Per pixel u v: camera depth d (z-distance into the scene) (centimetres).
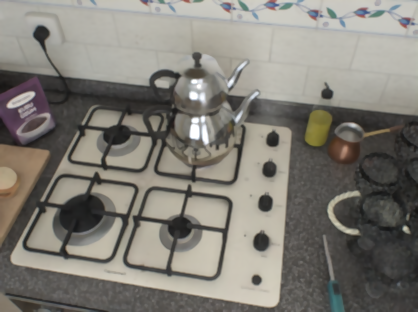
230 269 87.6
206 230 90.0
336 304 80.4
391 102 109.5
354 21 93.8
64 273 88.1
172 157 107.8
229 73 111.4
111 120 116.8
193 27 102.4
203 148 95.4
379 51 98.6
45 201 97.2
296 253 90.7
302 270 88.1
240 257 89.4
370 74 104.0
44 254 90.2
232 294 84.1
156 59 112.1
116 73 118.5
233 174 104.1
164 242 91.5
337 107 113.4
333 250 91.1
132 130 113.7
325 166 106.4
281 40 100.9
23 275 87.8
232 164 106.1
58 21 107.2
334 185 102.5
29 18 105.8
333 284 82.5
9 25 111.8
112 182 100.8
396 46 96.8
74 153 108.9
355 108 113.2
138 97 122.0
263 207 95.5
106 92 122.7
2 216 95.2
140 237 92.7
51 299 87.3
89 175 104.2
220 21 99.8
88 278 87.3
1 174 99.1
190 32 103.6
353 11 92.0
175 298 84.4
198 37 104.3
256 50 104.3
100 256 89.8
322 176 104.3
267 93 114.5
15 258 89.6
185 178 101.7
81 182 102.8
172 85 88.8
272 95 114.7
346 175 104.5
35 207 98.9
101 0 101.0
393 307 82.9
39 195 101.2
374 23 93.4
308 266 88.7
